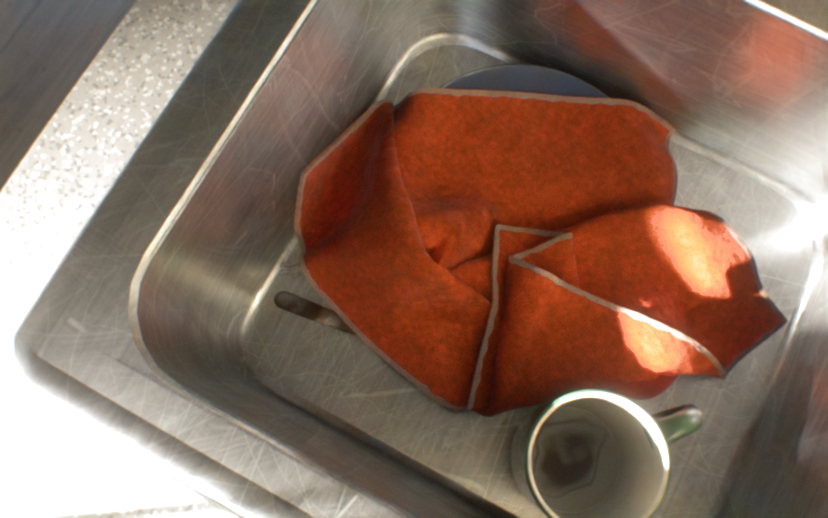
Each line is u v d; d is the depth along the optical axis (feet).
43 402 1.173
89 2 4.731
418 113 1.753
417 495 1.327
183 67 1.323
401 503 1.176
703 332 1.674
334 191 1.774
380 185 1.632
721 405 1.661
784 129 1.615
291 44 1.339
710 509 1.604
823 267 1.725
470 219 1.665
